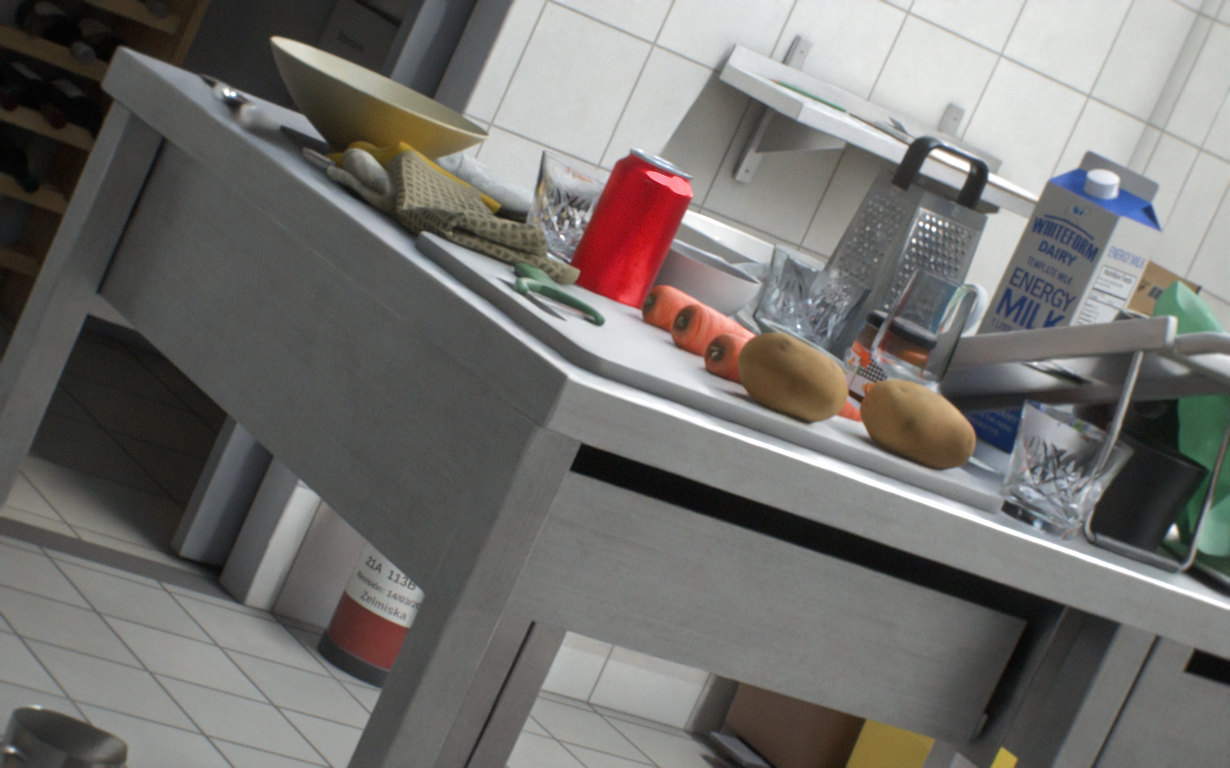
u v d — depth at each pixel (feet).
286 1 21.438
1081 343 8.755
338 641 16.431
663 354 8.143
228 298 9.091
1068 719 8.598
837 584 8.399
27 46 19.755
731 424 7.843
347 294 8.599
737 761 18.121
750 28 17.000
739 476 7.771
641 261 8.735
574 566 8.009
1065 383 9.246
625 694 18.049
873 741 17.091
